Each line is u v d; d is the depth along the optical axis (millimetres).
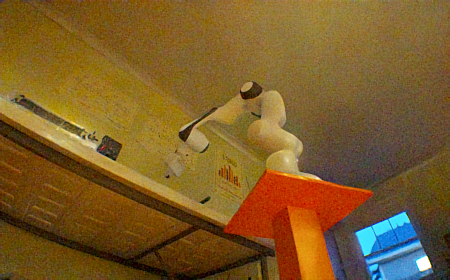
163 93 2437
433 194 2982
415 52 2139
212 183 2242
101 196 793
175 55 2187
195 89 2446
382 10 1881
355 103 2586
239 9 1911
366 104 2594
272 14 1940
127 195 729
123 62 2200
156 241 1028
